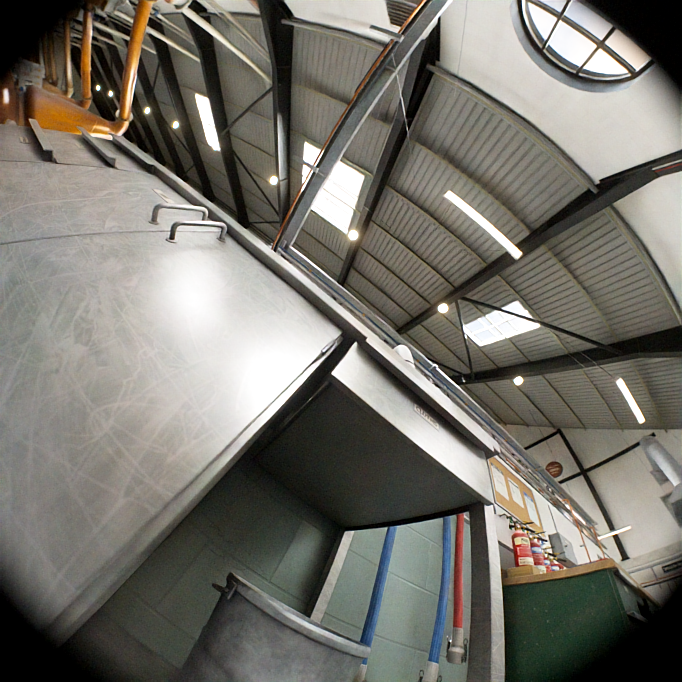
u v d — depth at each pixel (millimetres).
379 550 662
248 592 199
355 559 601
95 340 166
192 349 234
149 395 171
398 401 399
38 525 63
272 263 488
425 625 482
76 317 164
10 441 76
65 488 87
